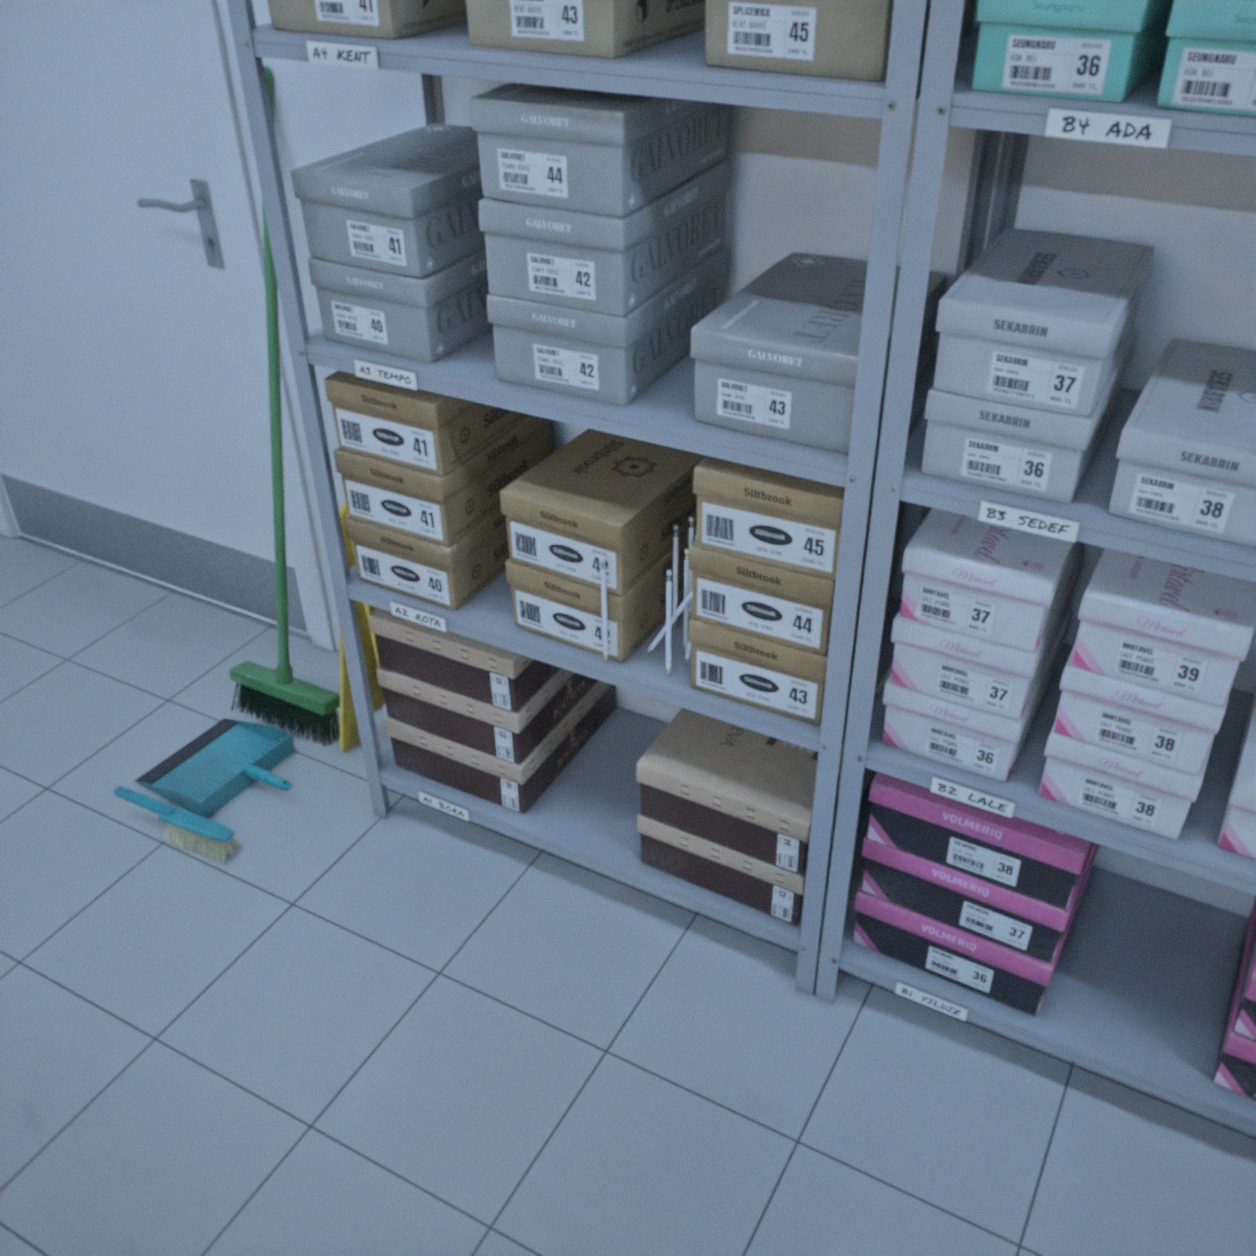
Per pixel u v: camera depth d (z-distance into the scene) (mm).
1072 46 1159
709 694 1814
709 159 1678
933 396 1404
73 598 3069
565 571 1842
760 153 1751
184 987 2064
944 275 1670
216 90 2167
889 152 1267
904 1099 1869
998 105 1195
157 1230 1716
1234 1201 1727
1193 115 1120
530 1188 1759
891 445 1438
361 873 2275
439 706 2181
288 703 2579
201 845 2312
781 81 1287
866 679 1634
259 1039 1976
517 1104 1872
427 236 1684
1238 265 1523
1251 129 1102
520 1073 1916
